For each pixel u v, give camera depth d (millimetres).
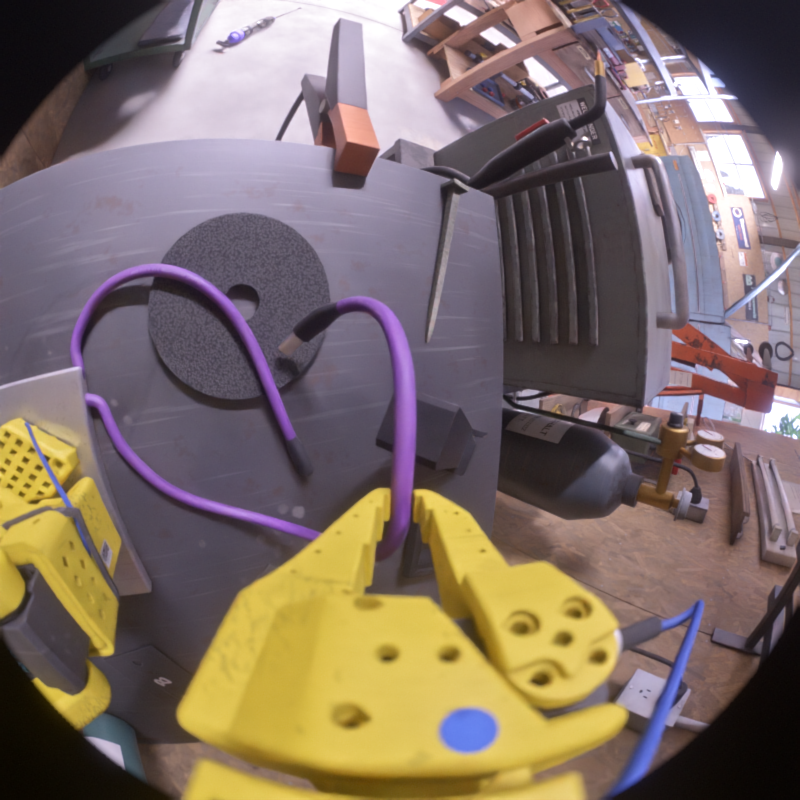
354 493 234
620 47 533
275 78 740
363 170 190
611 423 884
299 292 184
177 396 158
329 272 198
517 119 330
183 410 161
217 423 173
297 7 596
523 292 418
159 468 155
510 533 692
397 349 110
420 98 1106
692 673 162
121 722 95
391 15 857
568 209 322
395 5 835
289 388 196
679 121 2199
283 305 180
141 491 148
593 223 299
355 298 141
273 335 179
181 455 162
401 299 232
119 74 342
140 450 147
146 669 137
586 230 306
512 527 716
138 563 140
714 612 246
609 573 479
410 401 103
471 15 1145
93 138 431
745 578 259
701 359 811
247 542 192
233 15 465
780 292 1809
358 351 219
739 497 438
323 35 747
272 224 166
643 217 268
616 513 681
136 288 133
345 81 164
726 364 710
